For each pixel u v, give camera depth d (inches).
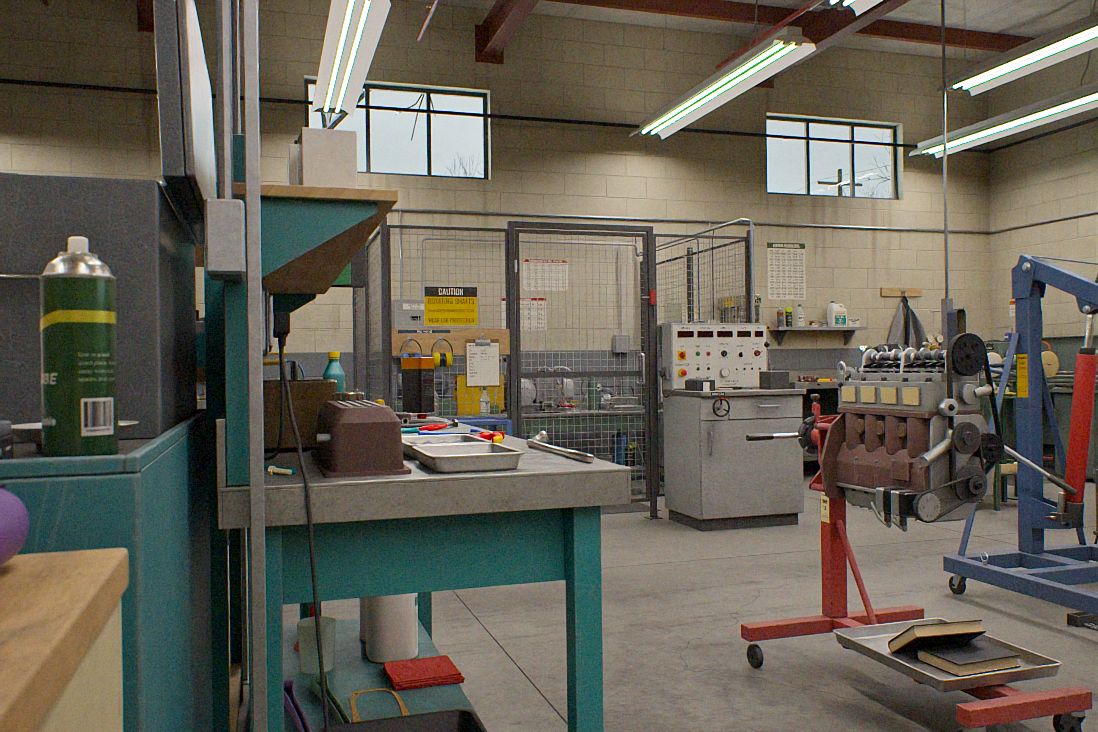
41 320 33.10
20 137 274.09
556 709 111.28
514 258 237.79
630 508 266.56
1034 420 163.99
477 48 316.04
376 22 218.10
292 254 54.02
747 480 231.07
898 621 131.61
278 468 58.00
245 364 52.64
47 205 44.53
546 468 59.59
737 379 249.07
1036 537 164.02
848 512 255.21
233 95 121.24
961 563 159.17
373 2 208.45
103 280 33.50
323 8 300.92
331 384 74.74
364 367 276.96
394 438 57.64
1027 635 138.62
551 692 117.12
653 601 161.68
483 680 121.98
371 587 57.85
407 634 103.69
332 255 80.86
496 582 60.31
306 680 97.64
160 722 37.09
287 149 297.30
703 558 197.09
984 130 321.73
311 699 91.98
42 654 17.54
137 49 283.91
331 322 301.29
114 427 33.98
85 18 279.54
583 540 59.98
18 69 274.00
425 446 64.66
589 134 328.85
